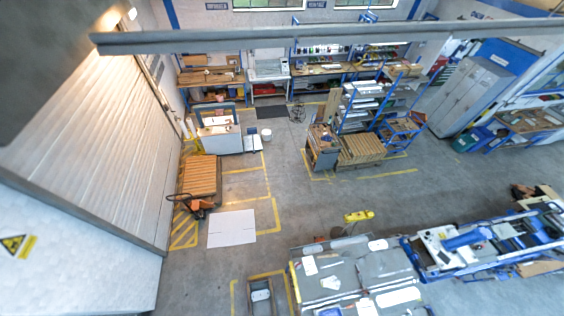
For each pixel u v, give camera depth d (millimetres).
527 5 3690
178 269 3177
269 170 4465
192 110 5716
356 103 4324
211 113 5659
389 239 2656
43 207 1544
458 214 3939
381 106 4275
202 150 4760
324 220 3771
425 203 4070
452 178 4492
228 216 3752
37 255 1458
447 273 2557
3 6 1166
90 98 2140
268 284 2974
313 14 4935
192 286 3040
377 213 3896
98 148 2165
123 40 1437
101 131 2241
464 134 4895
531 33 1996
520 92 4195
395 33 1770
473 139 4784
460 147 4908
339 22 4747
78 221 1832
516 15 3875
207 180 3952
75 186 1815
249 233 3563
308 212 3862
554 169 4760
